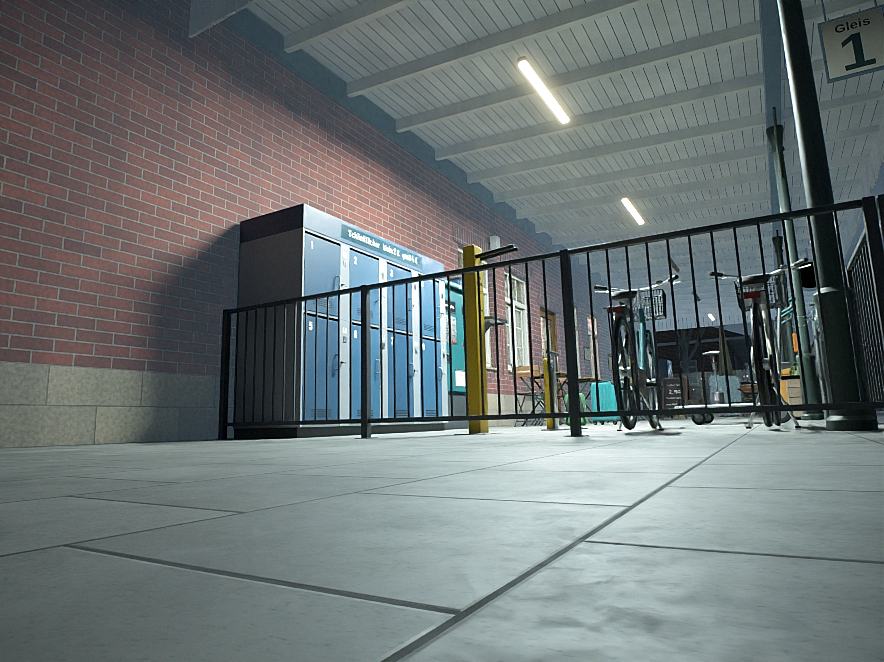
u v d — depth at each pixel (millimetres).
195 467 1433
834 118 6890
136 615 307
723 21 5222
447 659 242
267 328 4582
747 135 7396
